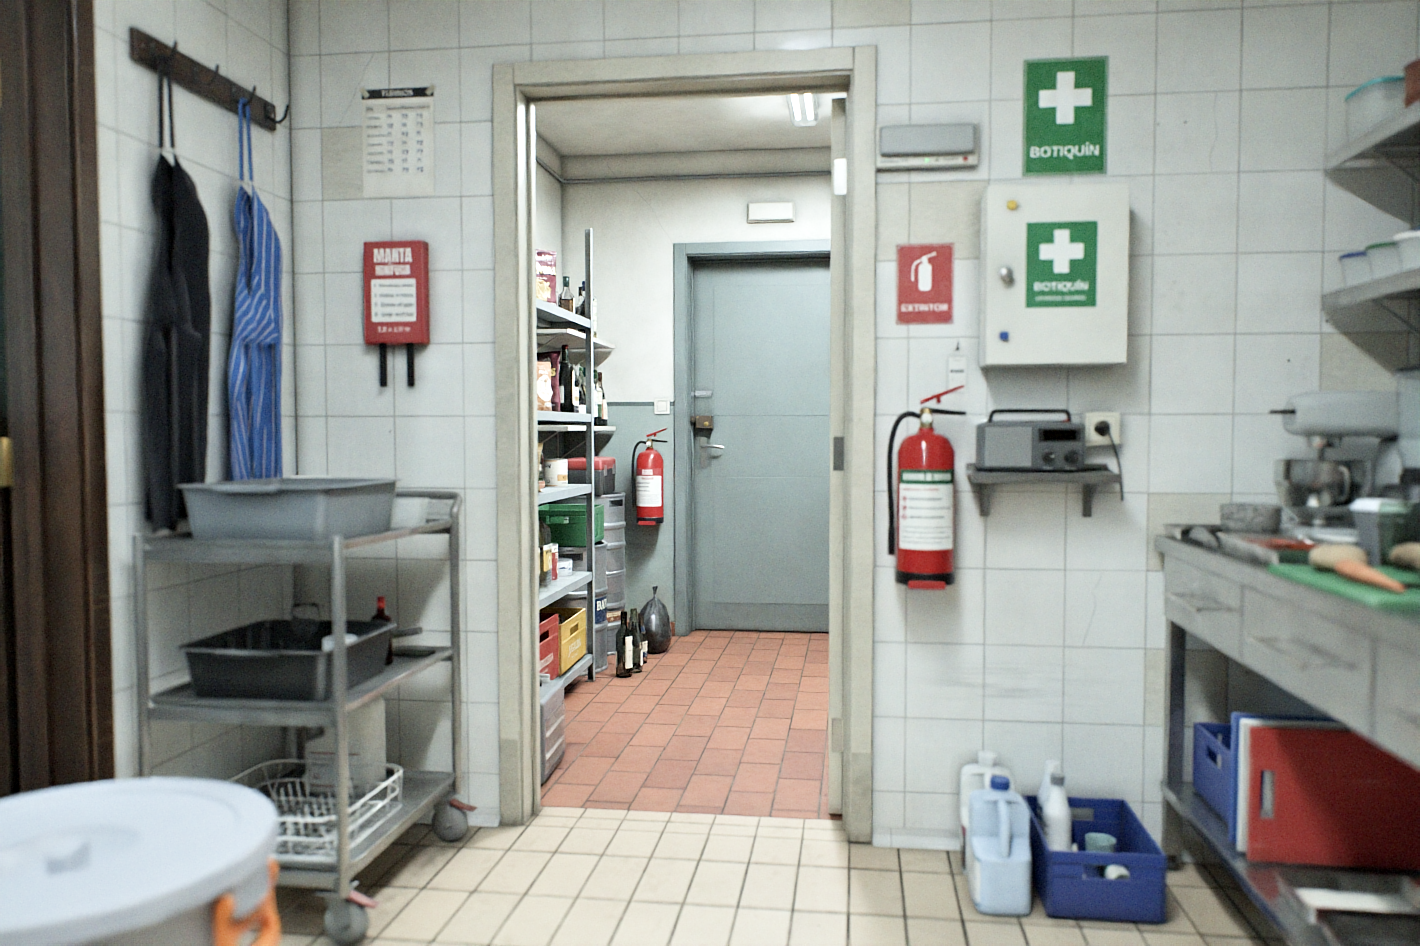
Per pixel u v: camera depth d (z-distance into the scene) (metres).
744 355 5.719
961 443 2.743
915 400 2.753
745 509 5.758
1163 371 2.669
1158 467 2.681
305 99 2.935
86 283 2.149
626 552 5.693
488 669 2.942
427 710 2.972
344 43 2.913
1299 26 2.589
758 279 5.692
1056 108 2.672
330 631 2.608
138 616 2.243
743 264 5.699
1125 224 2.531
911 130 2.669
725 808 3.076
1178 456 2.673
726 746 3.681
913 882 2.571
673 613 5.675
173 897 1.300
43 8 2.112
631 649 4.718
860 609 2.783
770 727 3.917
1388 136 2.251
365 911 2.253
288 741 2.952
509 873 2.625
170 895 1.297
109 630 2.221
